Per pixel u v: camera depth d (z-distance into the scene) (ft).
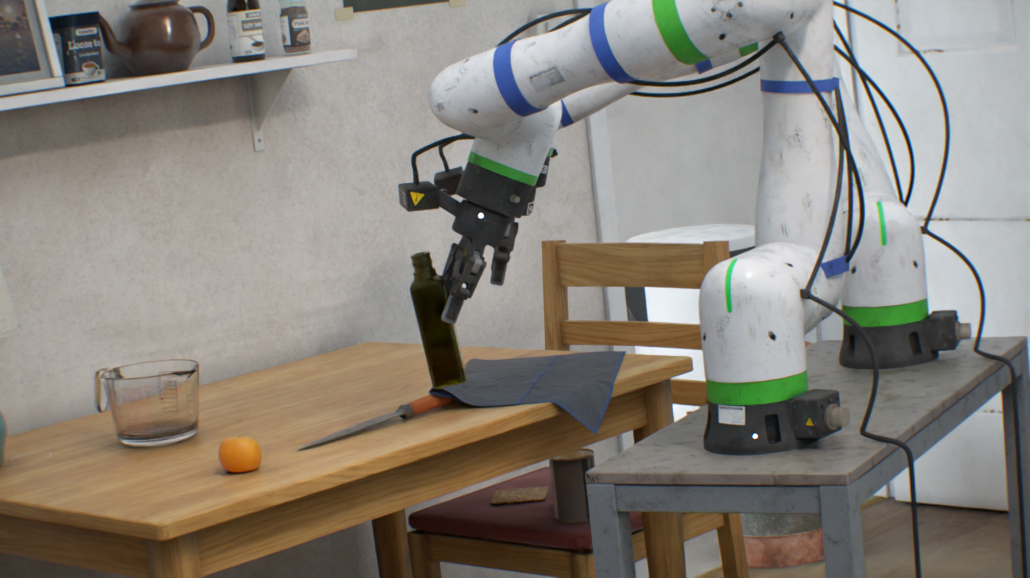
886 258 10.997
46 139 11.675
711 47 9.385
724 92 23.084
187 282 12.413
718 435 9.567
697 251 12.792
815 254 9.919
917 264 11.069
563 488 12.035
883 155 17.294
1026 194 16.436
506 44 9.908
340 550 13.306
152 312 12.230
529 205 11.683
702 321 9.581
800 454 9.378
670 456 9.617
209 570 9.481
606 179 15.006
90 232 11.905
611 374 11.419
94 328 11.934
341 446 10.322
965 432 17.191
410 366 12.321
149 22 11.630
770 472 9.113
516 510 12.501
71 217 11.808
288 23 12.462
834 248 9.973
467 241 10.477
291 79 12.966
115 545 9.590
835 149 11.575
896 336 11.050
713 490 9.241
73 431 11.378
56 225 11.735
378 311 13.518
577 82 9.738
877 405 10.195
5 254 11.491
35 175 11.626
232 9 12.620
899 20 16.991
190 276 12.429
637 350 18.192
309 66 12.409
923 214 17.126
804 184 9.888
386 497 10.265
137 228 12.144
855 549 9.011
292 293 12.999
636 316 17.899
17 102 10.828
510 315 14.390
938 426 10.080
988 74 16.485
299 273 13.038
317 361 12.816
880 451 9.316
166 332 12.306
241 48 12.189
